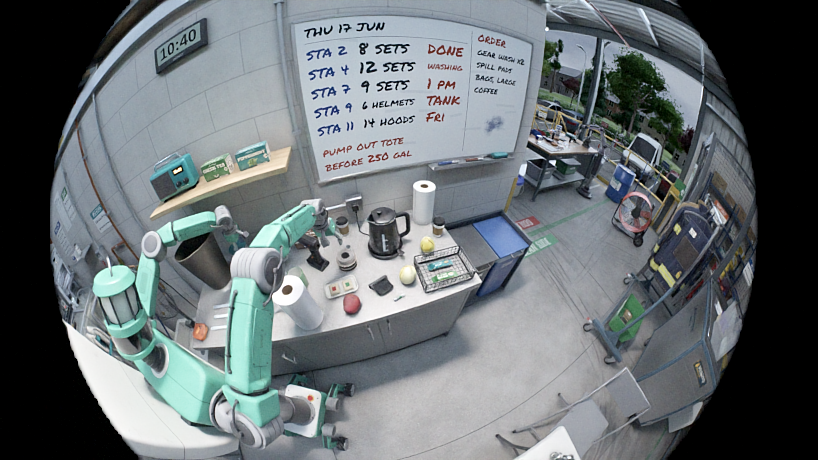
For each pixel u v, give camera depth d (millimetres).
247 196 910
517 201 2957
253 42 489
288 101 700
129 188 491
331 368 1374
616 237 2323
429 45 730
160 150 531
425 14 628
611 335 1119
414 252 1090
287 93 676
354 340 1023
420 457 859
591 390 980
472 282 947
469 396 1200
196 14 248
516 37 756
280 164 708
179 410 142
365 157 1013
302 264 1027
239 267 355
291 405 697
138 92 282
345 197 1120
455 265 1024
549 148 2468
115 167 364
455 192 1387
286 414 621
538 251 2224
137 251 690
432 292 916
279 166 695
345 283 934
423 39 705
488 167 1339
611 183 3039
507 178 1472
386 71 768
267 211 1009
